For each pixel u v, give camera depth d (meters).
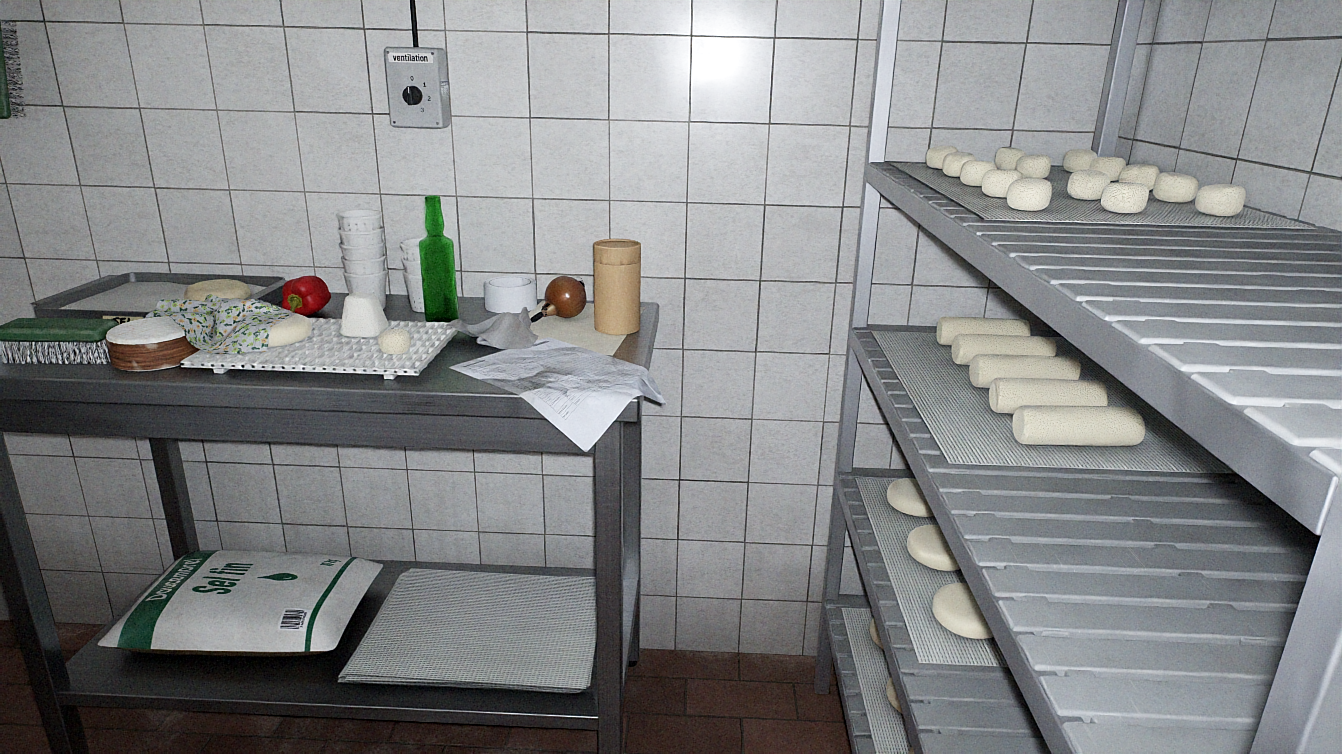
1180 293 0.656
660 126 1.597
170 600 1.604
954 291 1.684
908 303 1.696
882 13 1.398
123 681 1.528
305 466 1.878
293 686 1.525
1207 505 0.962
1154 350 0.530
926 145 1.590
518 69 1.572
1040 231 0.889
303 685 1.528
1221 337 0.550
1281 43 1.066
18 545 1.406
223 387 1.246
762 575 1.928
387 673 1.541
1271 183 1.076
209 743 1.709
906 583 1.323
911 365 1.377
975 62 1.536
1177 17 1.306
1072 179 1.083
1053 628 0.747
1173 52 1.314
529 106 1.594
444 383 1.266
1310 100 1.011
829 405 1.778
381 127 1.619
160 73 1.601
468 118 1.606
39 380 1.255
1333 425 0.417
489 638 1.639
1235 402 0.451
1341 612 0.367
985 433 1.130
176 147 1.647
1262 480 0.421
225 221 1.694
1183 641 0.744
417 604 1.735
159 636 1.556
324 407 1.251
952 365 1.382
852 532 1.502
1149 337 0.548
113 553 1.978
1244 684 0.696
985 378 1.261
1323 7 0.995
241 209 1.684
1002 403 1.173
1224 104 1.179
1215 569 0.839
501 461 1.855
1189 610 0.775
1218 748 0.618
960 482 1.002
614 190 1.642
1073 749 0.620
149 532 1.954
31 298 1.768
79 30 1.580
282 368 1.265
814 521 1.875
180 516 1.852
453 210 1.668
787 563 1.914
